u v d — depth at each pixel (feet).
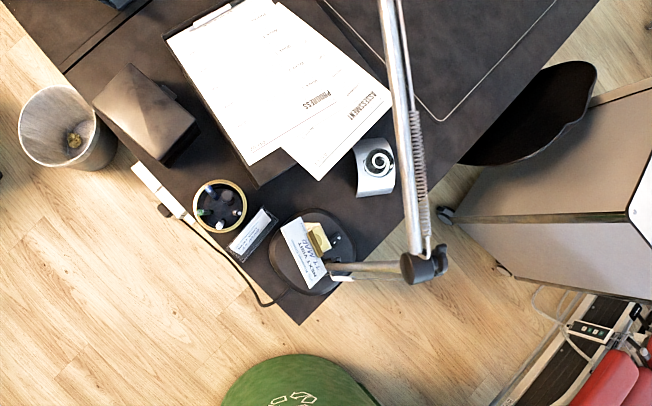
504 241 4.345
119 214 4.565
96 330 4.454
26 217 4.374
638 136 2.787
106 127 4.076
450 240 5.231
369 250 2.561
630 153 2.765
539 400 4.505
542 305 5.437
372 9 2.634
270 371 4.277
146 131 2.055
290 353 4.819
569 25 2.935
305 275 1.680
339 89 2.318
